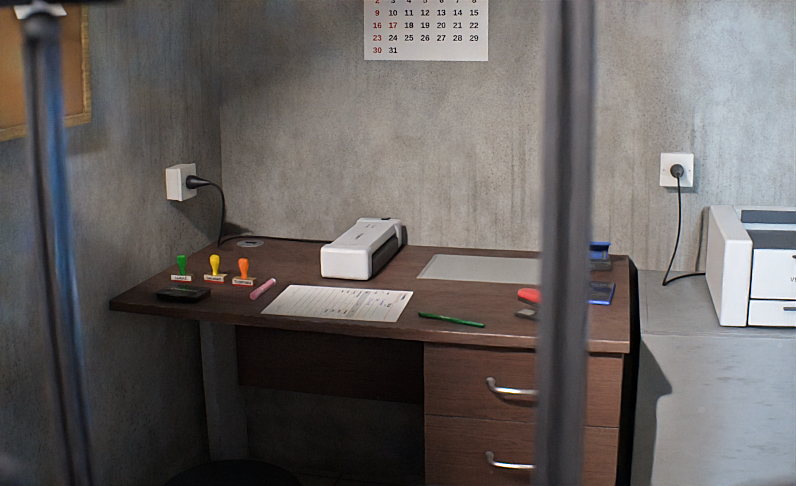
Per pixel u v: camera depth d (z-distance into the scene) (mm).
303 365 2392
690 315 1955
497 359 1773
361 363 2356
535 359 1757
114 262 1975
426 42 2370
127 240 2032
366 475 2580
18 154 1623
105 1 554
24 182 1643
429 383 1810
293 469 2608
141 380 2089
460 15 2343
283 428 2615
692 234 2297
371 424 2553
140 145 2087
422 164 2421
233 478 1707
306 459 2614
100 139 1912
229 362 2383
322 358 2378
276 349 2403
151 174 2142
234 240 2485
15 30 1580
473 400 1795
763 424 1819
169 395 2229
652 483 1886
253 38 2474
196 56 2366
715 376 1828
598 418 1747
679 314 1964
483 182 2393
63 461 593
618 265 2233
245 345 2421
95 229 1896
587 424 1753
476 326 1789
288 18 2446
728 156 2253
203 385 2428
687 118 2263
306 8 2431
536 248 2387
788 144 2218
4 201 1581
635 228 2326
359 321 1823
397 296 1991
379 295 1998
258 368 2422
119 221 1997
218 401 2311
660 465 1877
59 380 588
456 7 2342
